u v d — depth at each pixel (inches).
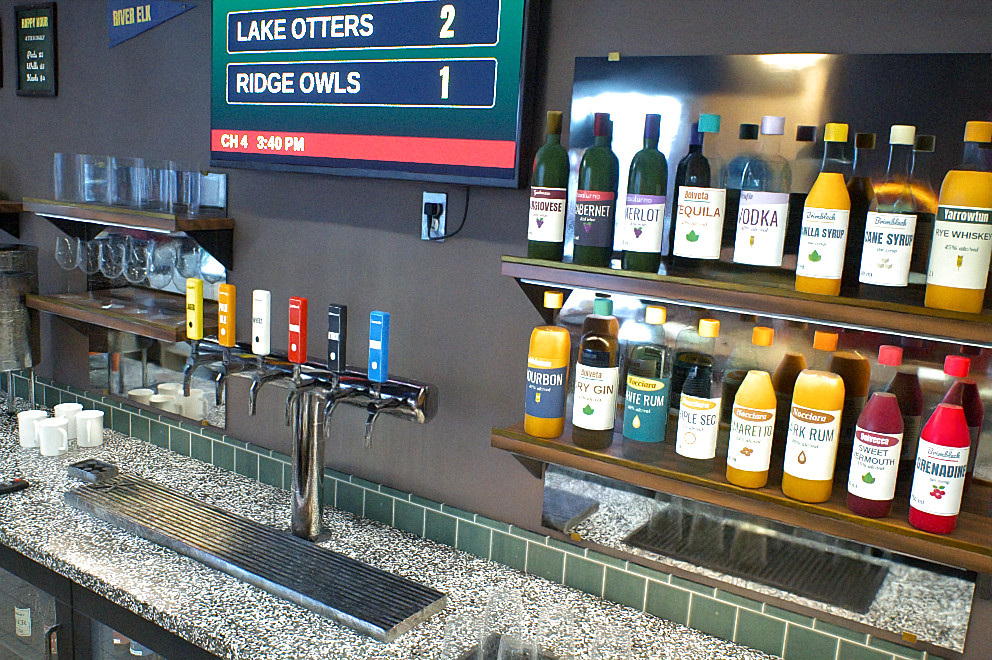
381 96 80.36
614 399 70.23
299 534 85.46
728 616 71.82
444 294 84.15
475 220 81.21
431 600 73.42
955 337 53.62
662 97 69.86
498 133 74.09
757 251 61.16
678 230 64.44
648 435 67.47
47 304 107.43
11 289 108.93
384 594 76.09
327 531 87.52
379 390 74.18
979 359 59.82
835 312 57.31
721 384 70.06
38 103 117.15
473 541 85.23
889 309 55.49
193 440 106.79
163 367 108.66
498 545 83.66
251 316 99.19
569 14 73.60
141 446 110.13
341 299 91.43
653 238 65.96
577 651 69.12
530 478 81.33
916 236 61.06
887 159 61.48
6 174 123.49
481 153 75.24
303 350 78.49
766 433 62.95
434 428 86.78
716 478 65.55
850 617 66.66
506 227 79.49
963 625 62.34
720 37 67.02
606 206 67.80
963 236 54.00
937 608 63.17
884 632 65.64
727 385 69.80
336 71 82.91
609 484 76.64
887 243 56.47
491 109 74.18
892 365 58.01
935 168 59.89
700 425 65.08
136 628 74.44
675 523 73.67
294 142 86.93
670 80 69.33
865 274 57.73
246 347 87.23
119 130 108.26
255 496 96.43
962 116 58.61
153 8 101.82
